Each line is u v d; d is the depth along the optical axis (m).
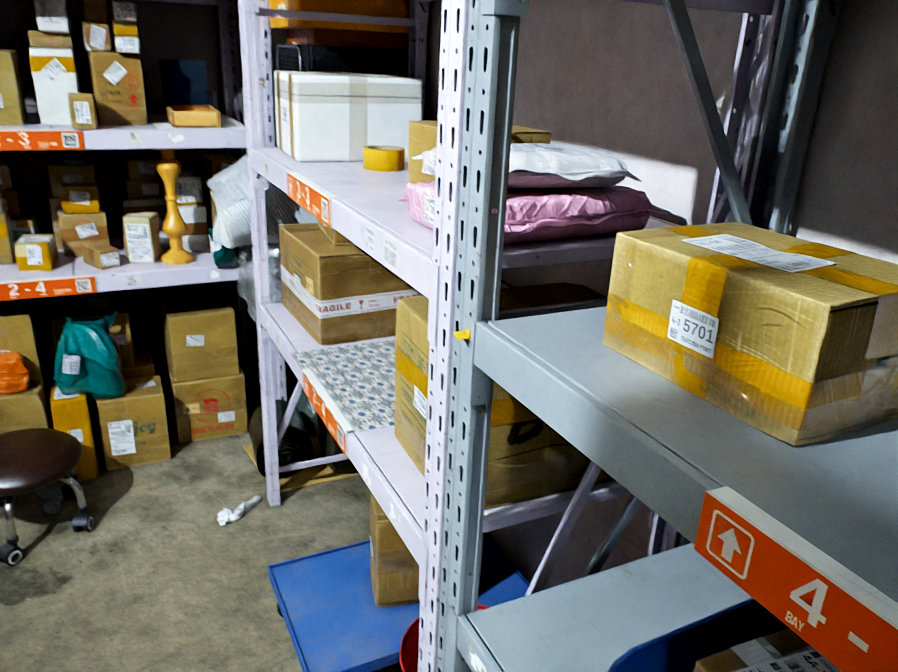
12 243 2.384
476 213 0.824
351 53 2.045
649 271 0.725
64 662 1.742
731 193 1.008
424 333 1.196
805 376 0.584
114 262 2.373
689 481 0.561
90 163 2.535
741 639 0.869
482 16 0.761
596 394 0.688
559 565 1.786
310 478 2.525
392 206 1.283
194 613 1.910
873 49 0.924
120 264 2.419
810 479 0.561
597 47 1.414
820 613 0.461
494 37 0.745
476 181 0.814
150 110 2.749
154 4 2.634
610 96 1.397
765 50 1.009
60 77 2.199
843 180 0.983
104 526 2.235
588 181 1.102
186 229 2.451
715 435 0.621
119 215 2.830
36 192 2.678
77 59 2.589
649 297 0.730
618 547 1.554
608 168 1.103
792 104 1.016
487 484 1.176
